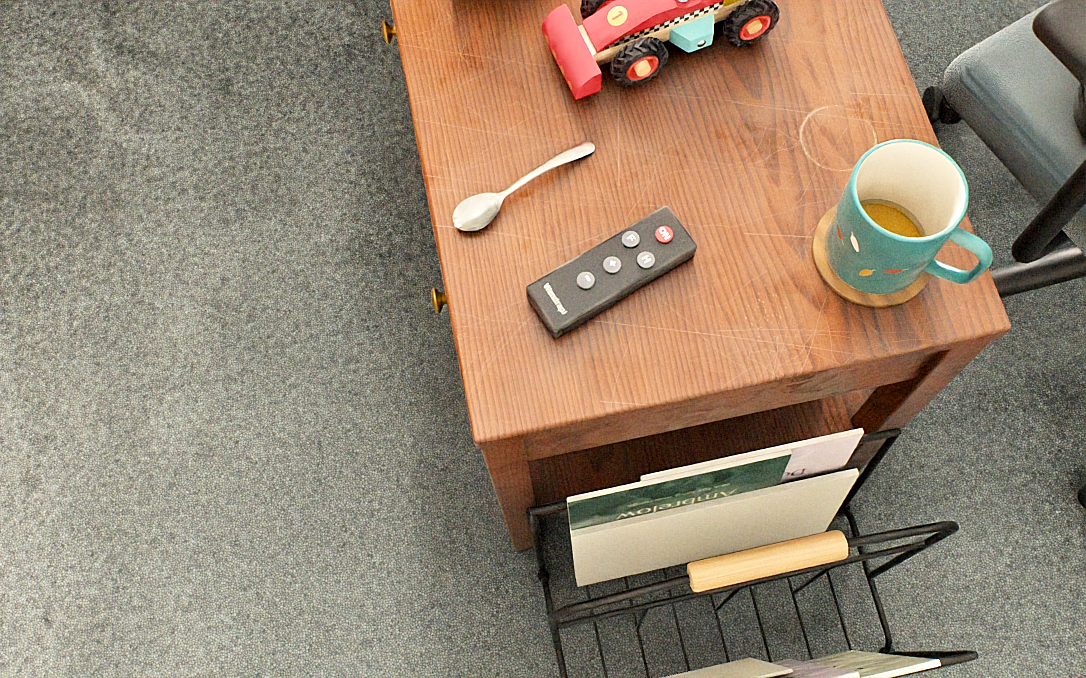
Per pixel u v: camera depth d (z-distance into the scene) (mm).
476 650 1207
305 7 1538
